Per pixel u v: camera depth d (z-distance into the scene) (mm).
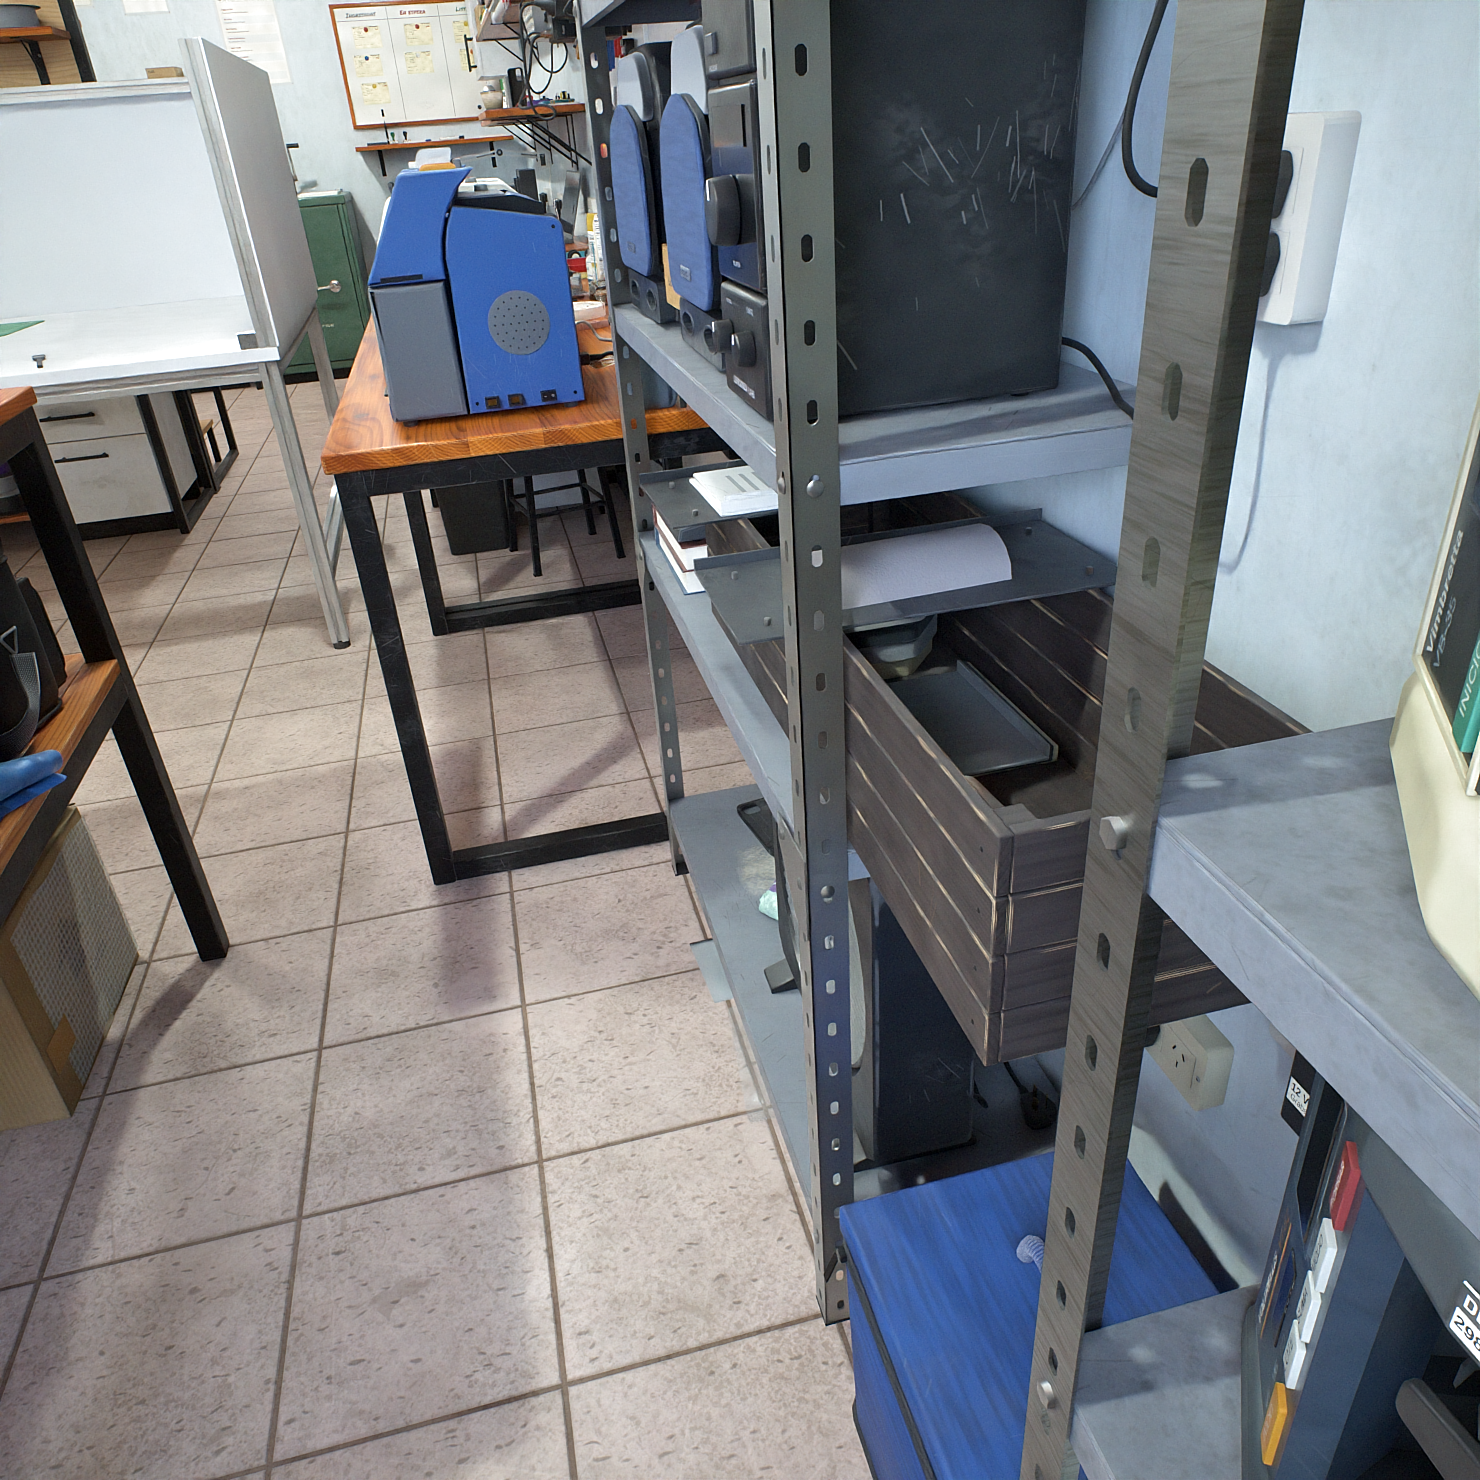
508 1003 1688
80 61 3695
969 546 926
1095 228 934
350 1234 1347
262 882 2015
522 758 2352
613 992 1694
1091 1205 451
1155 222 301
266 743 2492
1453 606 315
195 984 1777
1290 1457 424
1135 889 373
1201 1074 953
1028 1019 685
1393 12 616
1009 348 851
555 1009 1670
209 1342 1237
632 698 2565
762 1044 1385
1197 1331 542
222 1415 1164
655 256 1268
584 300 2857
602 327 2443
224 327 2916
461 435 1633
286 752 2447
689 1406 1139
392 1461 1111
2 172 3280
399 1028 1657
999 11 742
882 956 1030
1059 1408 527
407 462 1615
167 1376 1205
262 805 2254
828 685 833
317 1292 1282
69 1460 1134
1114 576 920
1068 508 1059
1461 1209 258
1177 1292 896
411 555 3568
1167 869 357
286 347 2709
